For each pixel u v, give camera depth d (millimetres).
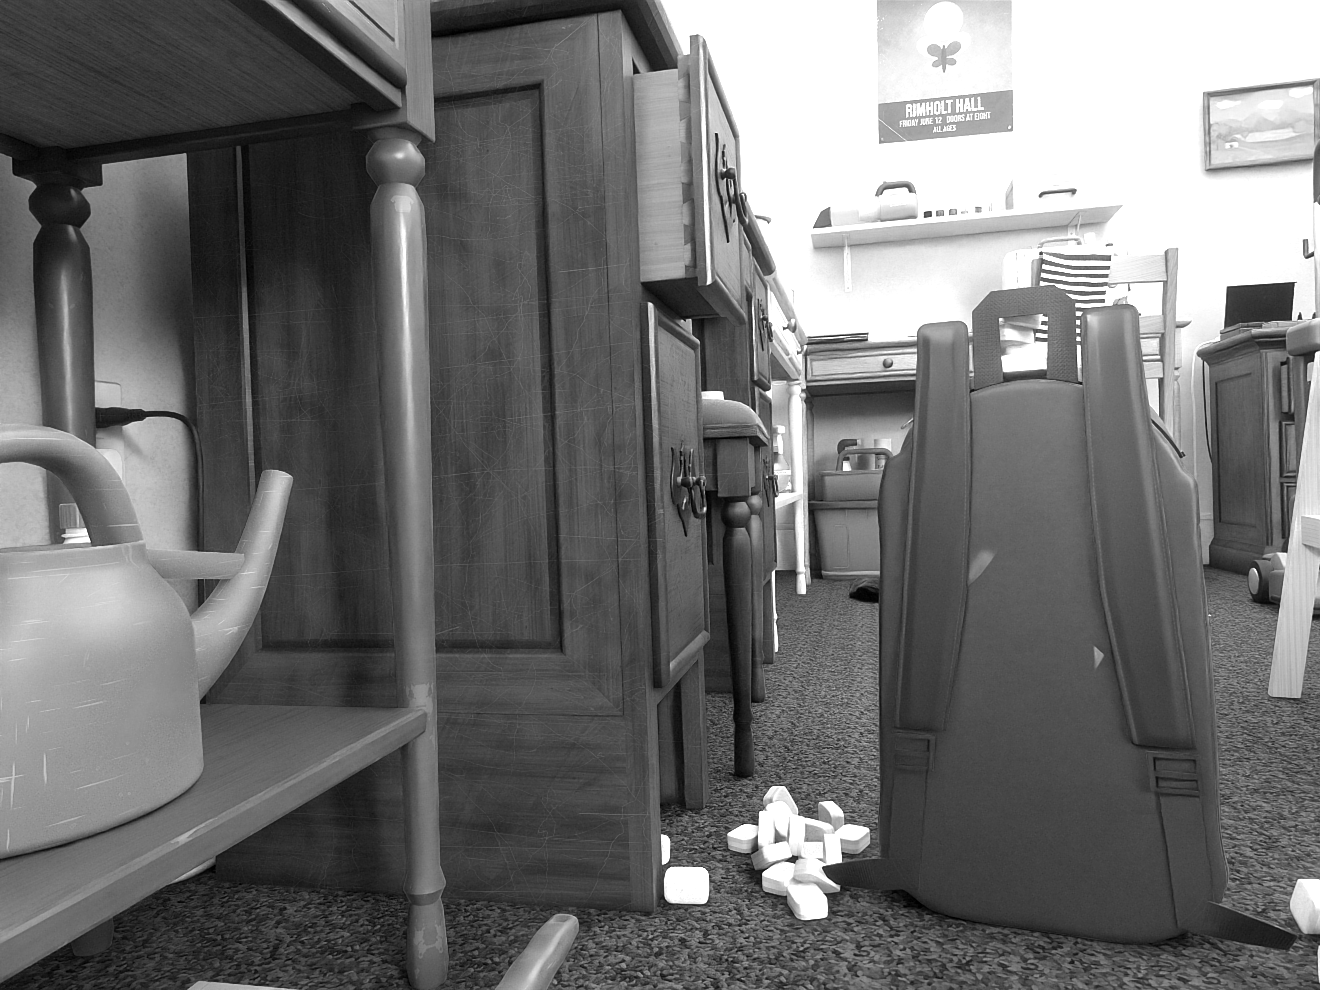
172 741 457
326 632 820
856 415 3388
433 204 788
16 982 681
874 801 990
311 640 823
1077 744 681
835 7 3376
